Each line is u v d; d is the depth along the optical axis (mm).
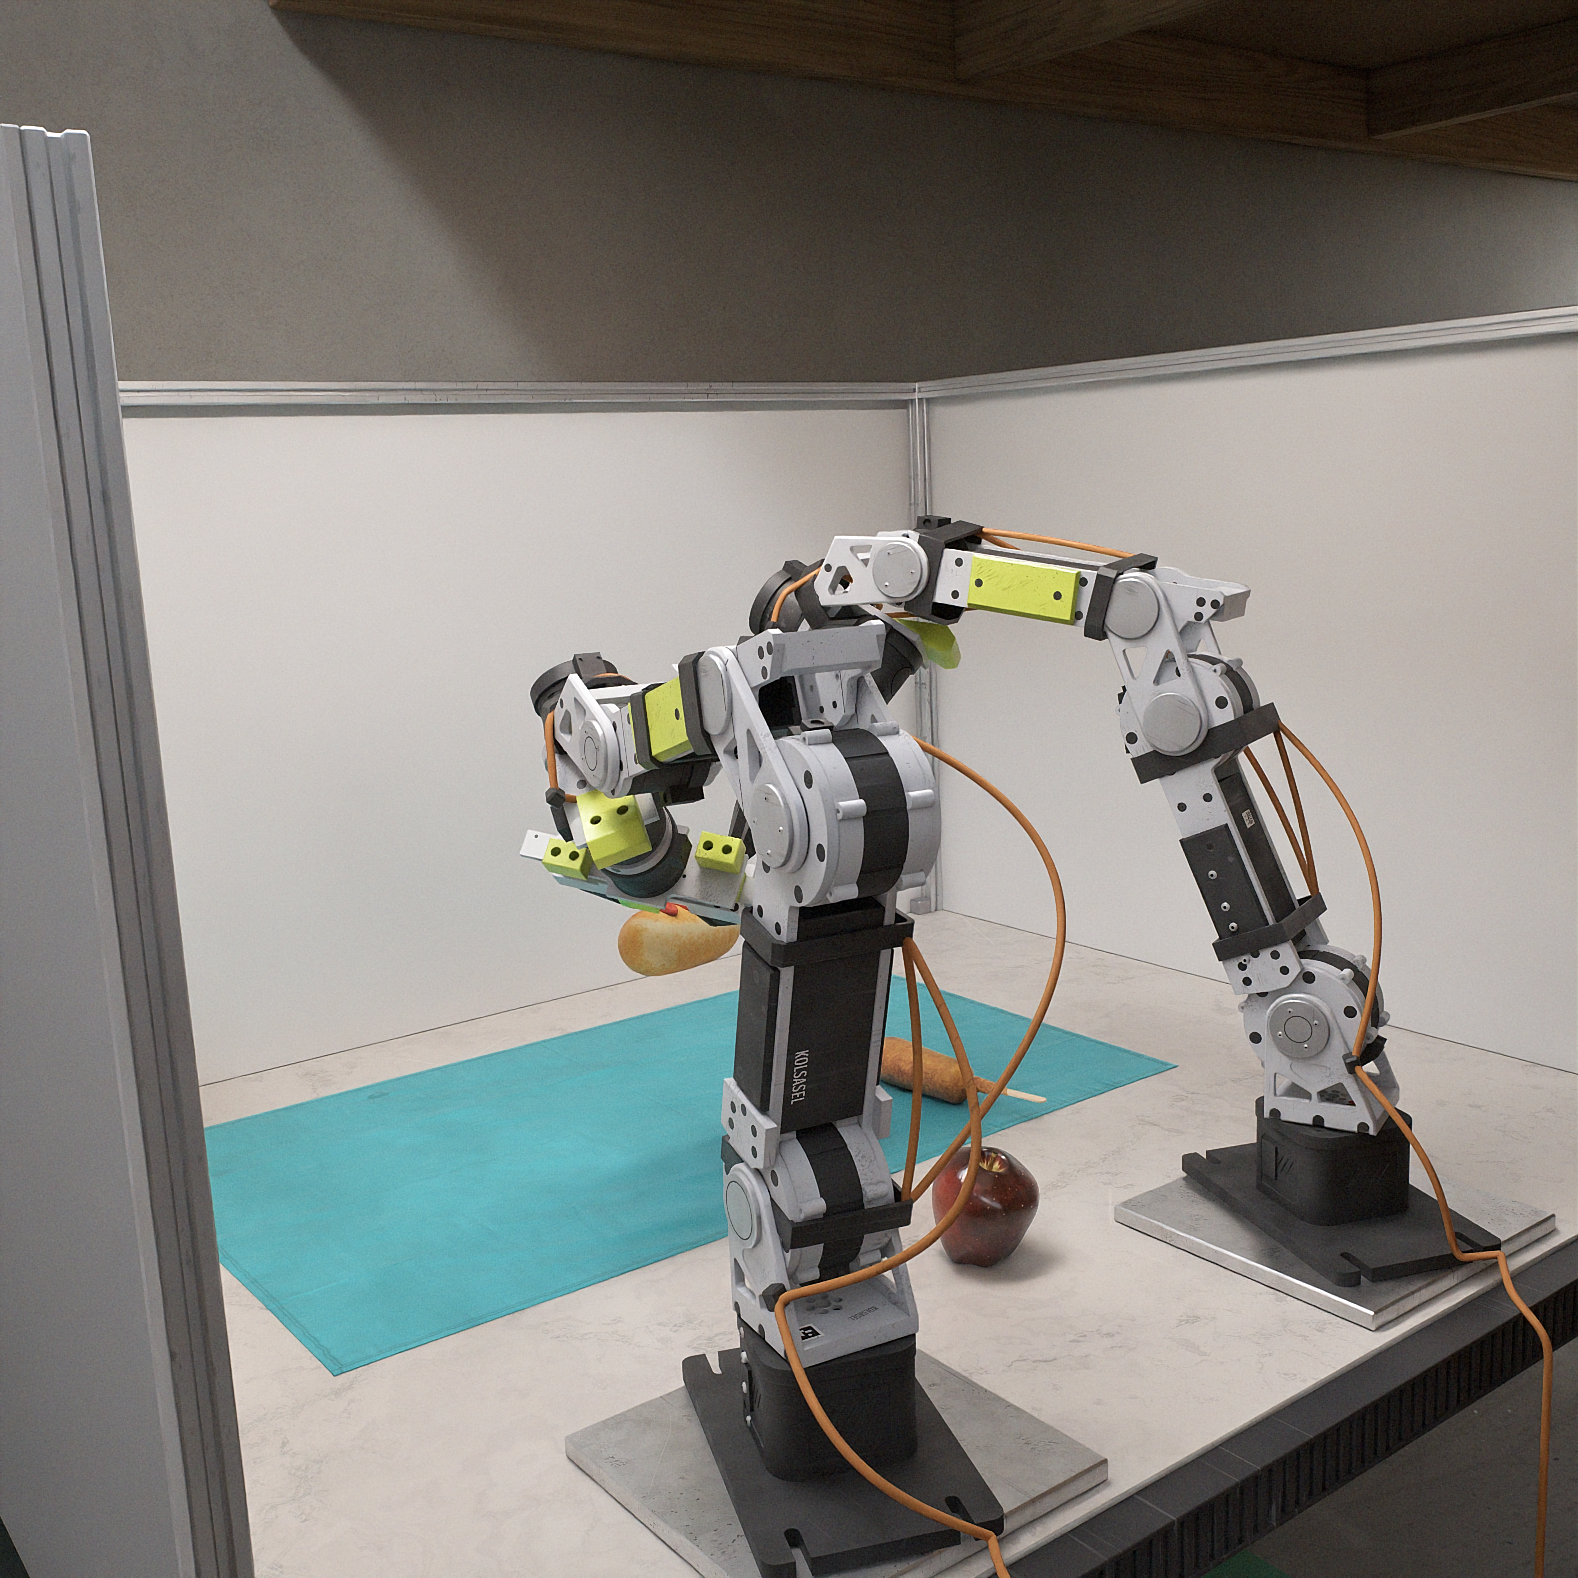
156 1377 570
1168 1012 1686
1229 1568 1824
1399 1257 1097
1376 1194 1154
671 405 1818
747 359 2185
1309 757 1164
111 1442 645
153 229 1727
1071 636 1879
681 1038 1671
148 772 543
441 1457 959
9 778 617
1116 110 2458
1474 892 1523
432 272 1913
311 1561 870
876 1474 807
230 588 1556
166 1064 563
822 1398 876
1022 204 2438
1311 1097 1178
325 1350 1085
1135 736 1176
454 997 1748
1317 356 1551
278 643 1589
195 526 1530
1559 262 3301
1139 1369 1019
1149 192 2591
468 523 1691
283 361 1824
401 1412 1008
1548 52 2550
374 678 1651
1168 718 1150
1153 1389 996
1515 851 1485
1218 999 1720
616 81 2022
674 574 1847
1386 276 2975
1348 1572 2161
